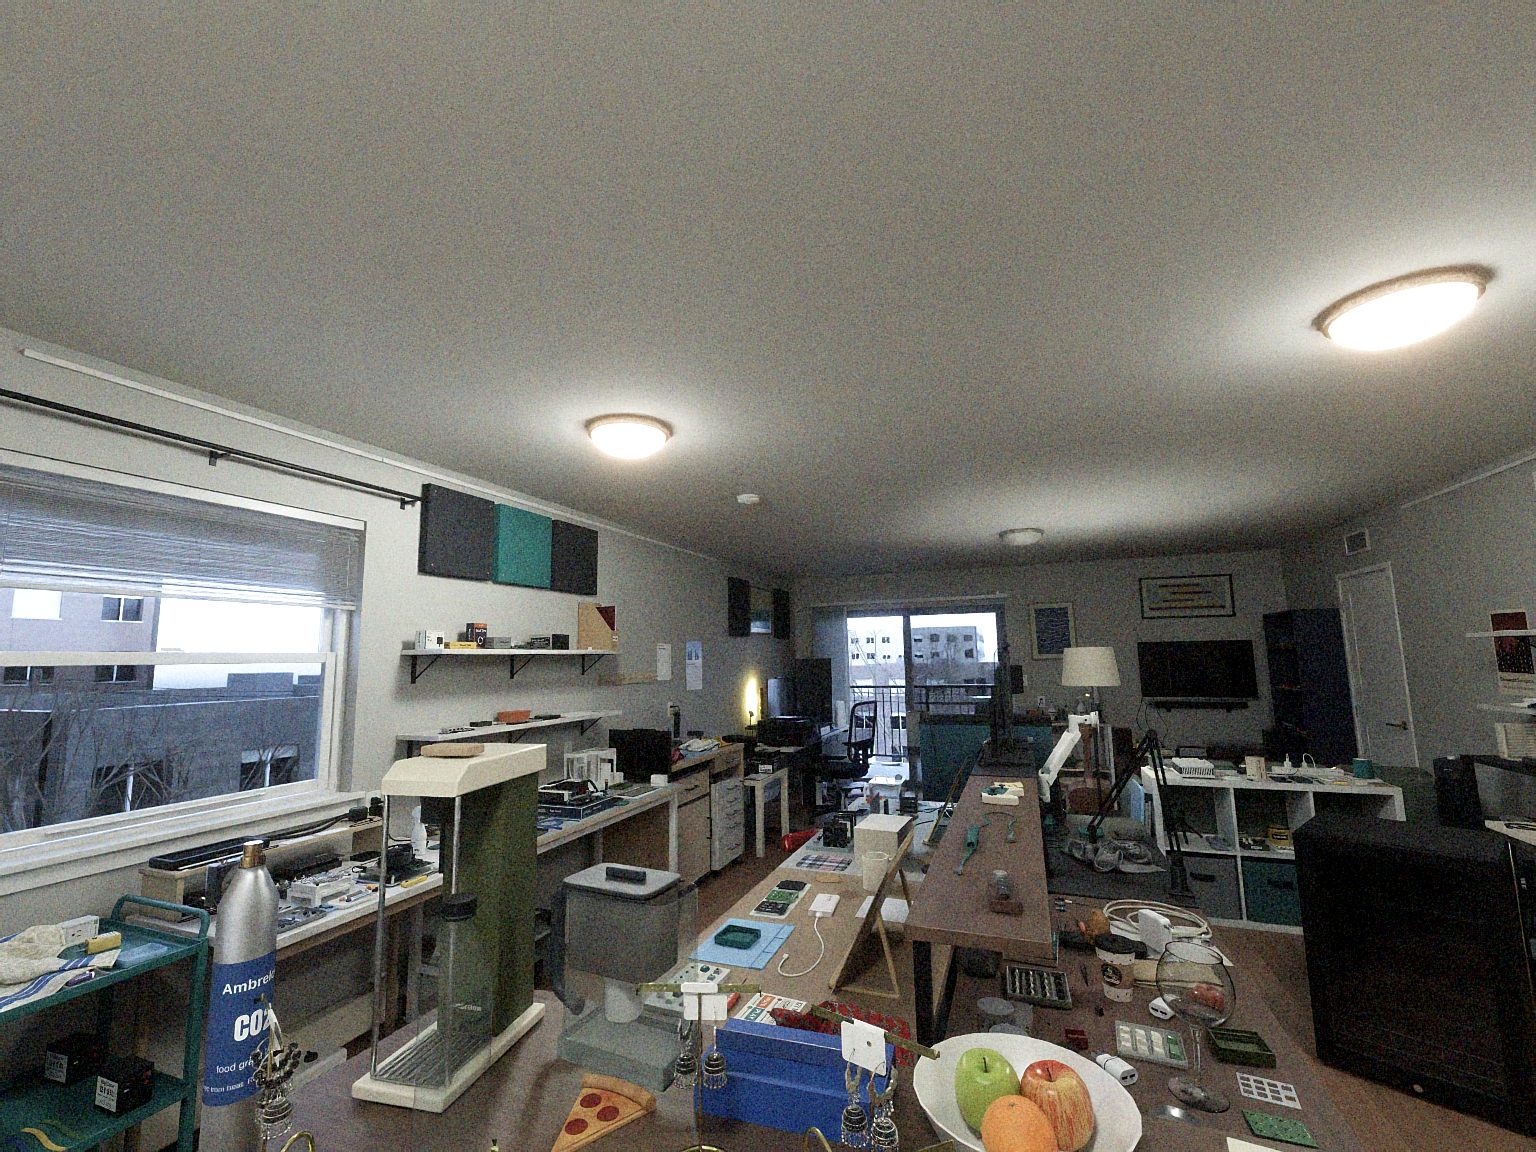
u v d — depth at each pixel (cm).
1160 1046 121.5
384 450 295.8
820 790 663.6
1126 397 250.7
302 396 236.6
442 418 260.4
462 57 105.0
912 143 124.4
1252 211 145.2
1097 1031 128.3
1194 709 650.1
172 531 221.3
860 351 209.2
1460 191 139.6
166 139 120.1
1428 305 172.1
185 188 132.6
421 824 256.2
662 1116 83.2
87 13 96.6
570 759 398.4
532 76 108.7
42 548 191.6
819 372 224.2
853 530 507.3
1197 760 383.6
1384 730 473.5
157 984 207.7
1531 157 130.1
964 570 746.0
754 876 455.9
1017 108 116.7
